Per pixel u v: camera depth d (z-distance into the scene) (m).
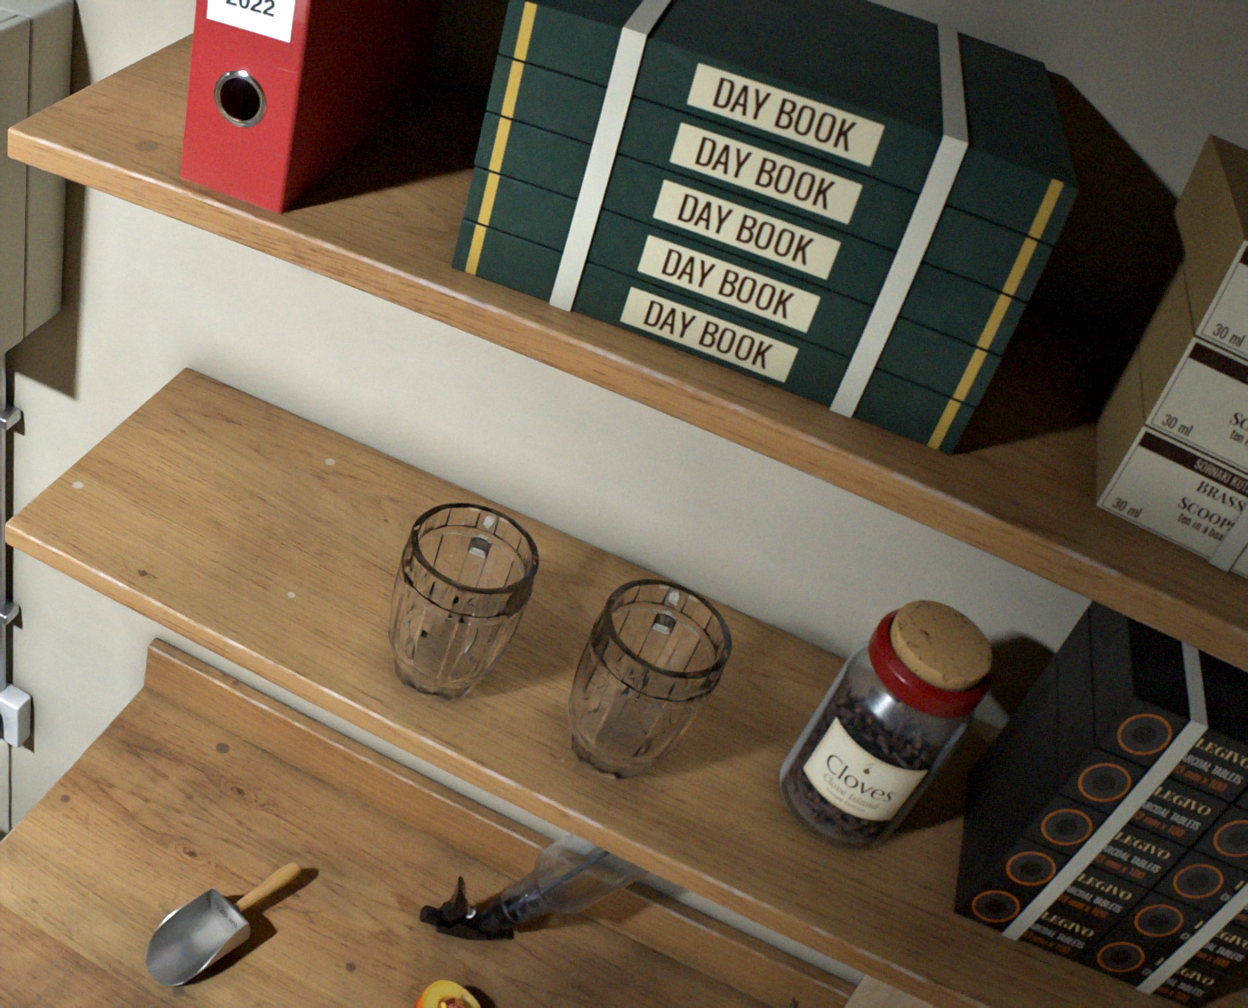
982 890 0.724
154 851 1.278
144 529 1.018
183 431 1.119
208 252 1.119
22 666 1.615
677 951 1.175
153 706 1.430
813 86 0.550
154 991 1.151
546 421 1.004
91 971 1.165
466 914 1.199
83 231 1.190
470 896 1.246
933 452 0.594
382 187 0.772
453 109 0.875
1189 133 0.622
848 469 0.592
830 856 0.786
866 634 0.919
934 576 0.862
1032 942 0.719
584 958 1.188
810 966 1.100
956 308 0.555
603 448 0.985
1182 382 0.511
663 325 0.649
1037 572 0.552
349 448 1.113
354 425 1.121
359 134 0.810
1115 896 0.667
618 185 0.624
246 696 1.360
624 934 1.207
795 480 0.898
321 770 1.348
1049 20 0.646
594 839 0.817
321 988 1.160
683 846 0.795
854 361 0.597
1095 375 0.666
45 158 0.800
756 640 0.949
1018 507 0.562
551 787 0.834
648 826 0.808
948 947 0.724
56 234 1.186
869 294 0.578
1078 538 0.545
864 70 0.579
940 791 0.829
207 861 1.271
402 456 1.107
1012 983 0.699
